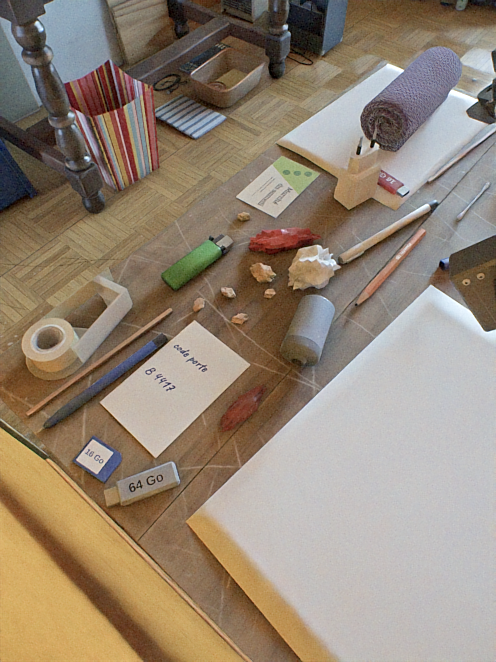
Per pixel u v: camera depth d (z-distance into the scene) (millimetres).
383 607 298
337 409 372
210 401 375
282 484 339
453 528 323
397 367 392
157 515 329
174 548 317
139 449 355
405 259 458
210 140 1736
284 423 366
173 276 431
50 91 1163
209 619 856
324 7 2024
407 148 552
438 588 303
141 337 410
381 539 319
